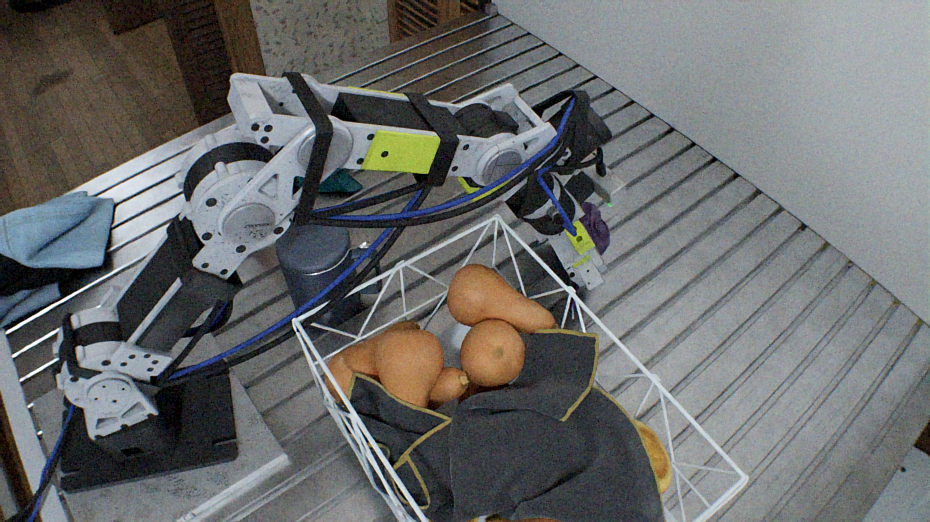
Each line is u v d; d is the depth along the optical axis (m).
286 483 0.661
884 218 0.773
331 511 0.639
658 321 0.790
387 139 0.504
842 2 0.679
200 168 0.479
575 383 0.610
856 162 0.773
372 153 0.507
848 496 0.634
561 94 0.641
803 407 0.709
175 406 0.679
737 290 0.835
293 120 0.453
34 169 2.246
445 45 1.177
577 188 0.744
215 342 0.753
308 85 0.504
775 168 0.896
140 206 0.915
